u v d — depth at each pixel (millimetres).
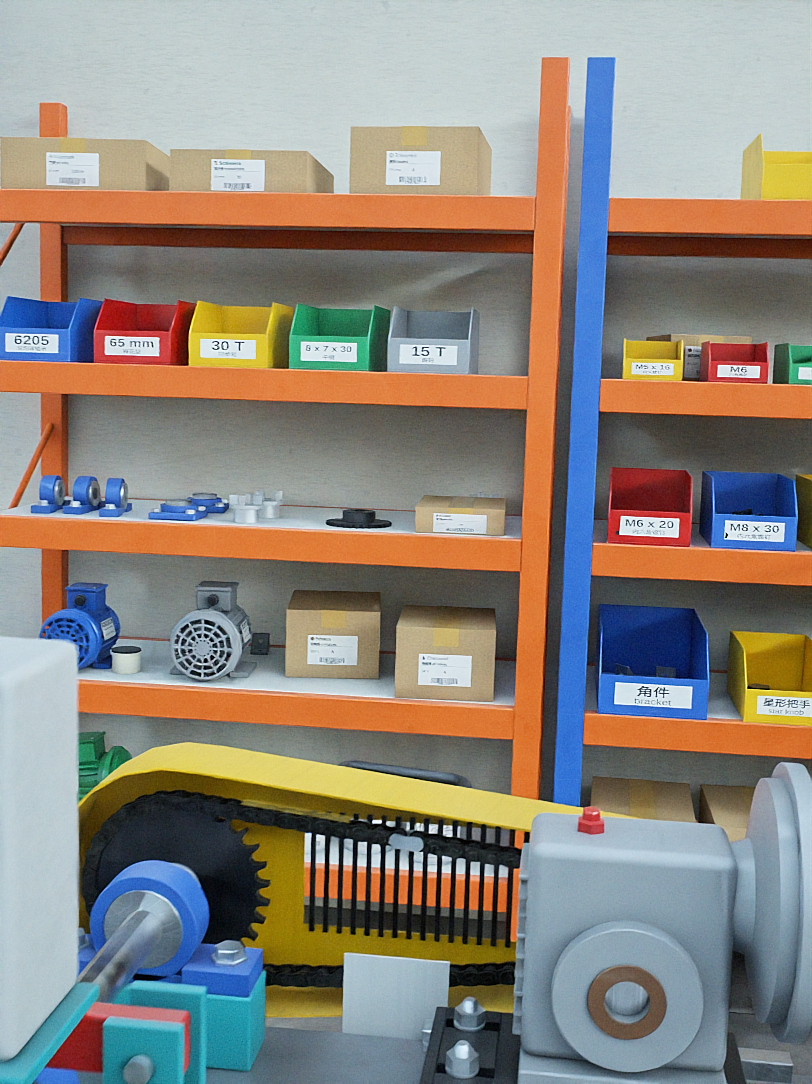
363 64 2793
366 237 2787
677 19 2702
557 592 2878
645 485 2606
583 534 2386
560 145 2308
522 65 2752
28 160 2461
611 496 2618
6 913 353
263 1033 850
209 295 2895
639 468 2604
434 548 2424
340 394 2411
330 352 2414
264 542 2463
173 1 2827
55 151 2456
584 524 2384
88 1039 501
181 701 2523
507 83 2760
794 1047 2455
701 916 746
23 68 2886
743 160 2500
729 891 743
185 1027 501
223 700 2512
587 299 2334
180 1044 484
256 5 2806
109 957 753
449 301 2831
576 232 2779
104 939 824
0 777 348
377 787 881
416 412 2869
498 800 888
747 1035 2495
